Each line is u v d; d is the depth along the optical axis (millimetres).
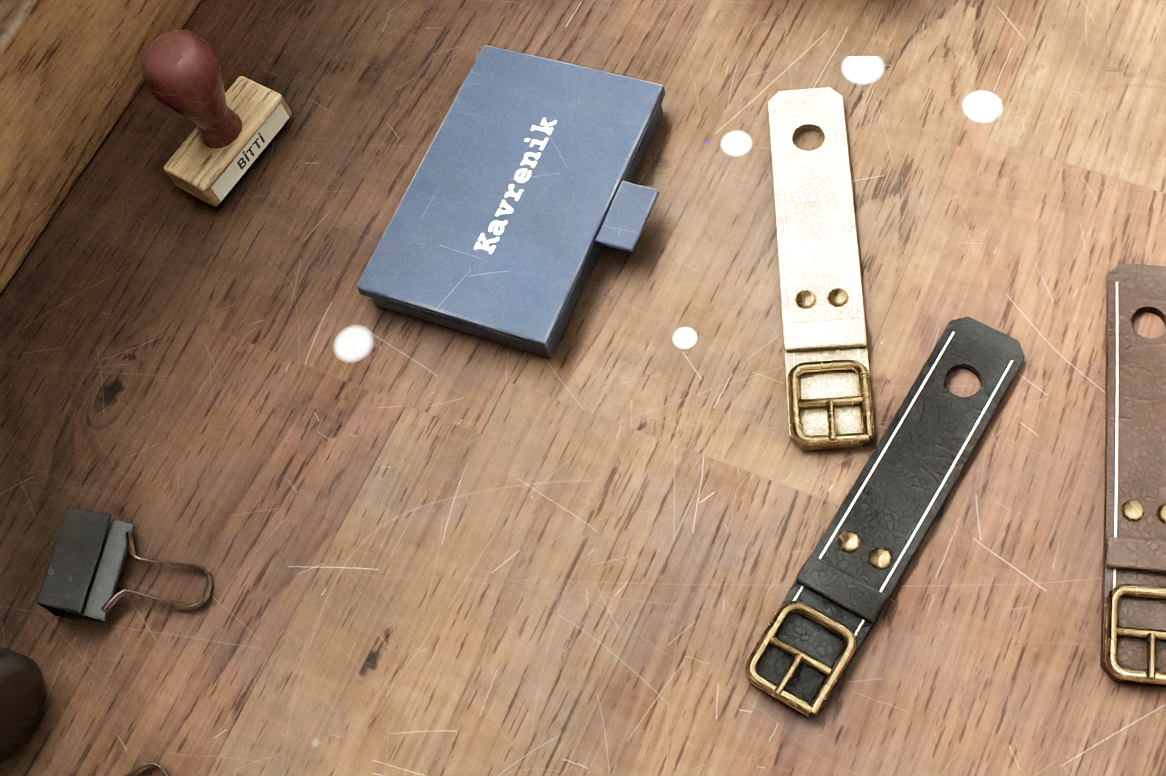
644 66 475
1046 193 427
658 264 439
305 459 431
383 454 427
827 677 367
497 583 402
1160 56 442
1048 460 389
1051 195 426
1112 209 421
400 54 496
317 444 432
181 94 435
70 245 485
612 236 430
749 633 383
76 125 485
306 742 391
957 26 460
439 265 435
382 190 471
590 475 412
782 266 428
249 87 480
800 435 399
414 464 423
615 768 373
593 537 403
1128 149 429
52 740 404
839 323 413
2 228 468
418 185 450
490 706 386
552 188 441
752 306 427
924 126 445
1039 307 411
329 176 477
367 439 430
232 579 417
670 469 408
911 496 388
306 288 458
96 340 465
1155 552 366
